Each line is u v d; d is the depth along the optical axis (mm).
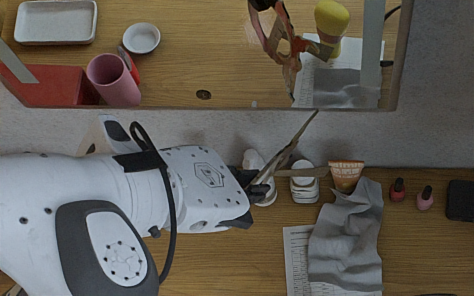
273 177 1076
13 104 898
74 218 463
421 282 1018
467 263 1028
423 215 1054
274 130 965
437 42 746
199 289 1014
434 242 1040
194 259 1030
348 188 1008
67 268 452
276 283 1018
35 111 917
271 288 1015
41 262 451
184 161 633
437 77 818
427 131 962
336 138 988
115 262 471
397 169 1081
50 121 945
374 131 964
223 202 639
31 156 479
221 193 644
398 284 1017
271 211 1057
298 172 802
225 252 1034
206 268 1025
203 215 617
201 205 612
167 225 610
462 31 725
